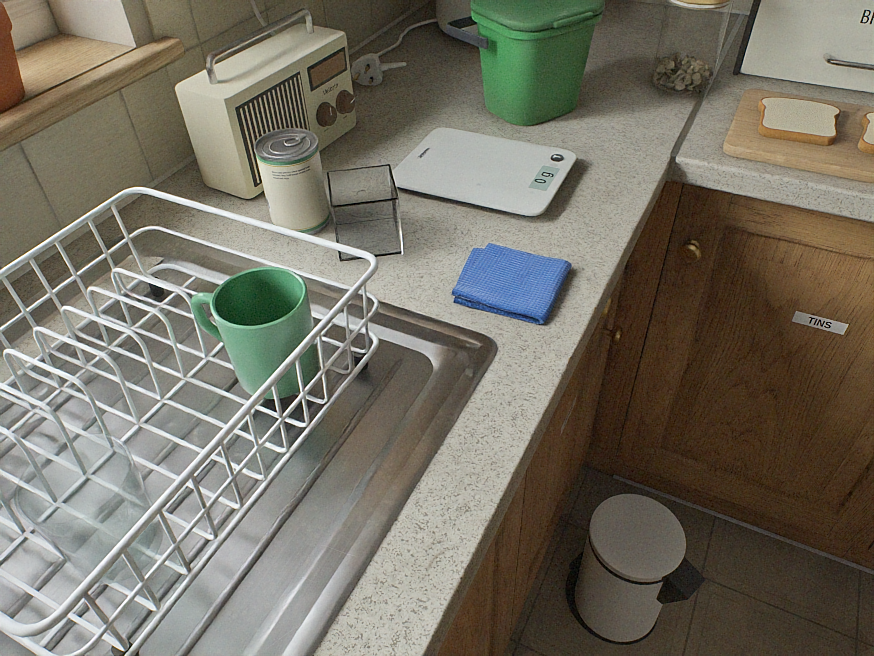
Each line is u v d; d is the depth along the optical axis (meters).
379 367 0.674
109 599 0.506
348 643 0.473
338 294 0.747
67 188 0.822
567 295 0.740
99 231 0.858
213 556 0.529
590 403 1.283
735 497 1.388
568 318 0.712
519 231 0.831
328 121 0.956
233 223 0.862
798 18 1.074
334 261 0.797
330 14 1.184
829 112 0.974
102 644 0.482
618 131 1.012
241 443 0.609
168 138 0.939
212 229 0.854
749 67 1.131
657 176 0.915
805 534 1.456
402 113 1.077
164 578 0.517
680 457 1.396
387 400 0.642
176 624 0.491
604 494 1.599
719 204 1.008
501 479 0.568
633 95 1.100
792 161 0.913
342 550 0.523
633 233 0.823
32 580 0.519
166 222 0.868
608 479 1.629
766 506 1.364
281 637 0.475
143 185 0.924
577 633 1.364
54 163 0.797
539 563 1.290
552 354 0.674
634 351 1.265
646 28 1.316
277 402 0.519
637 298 1.185
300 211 0.812
